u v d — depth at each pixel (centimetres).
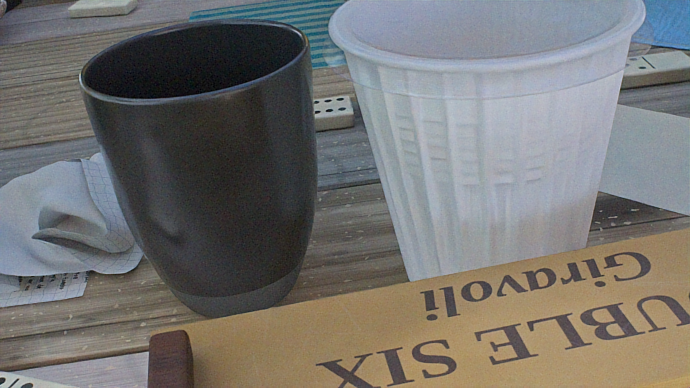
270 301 33.5
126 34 68.1
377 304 24.0
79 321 34.8
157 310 34.9
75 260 38.6
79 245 38.7
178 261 31.2
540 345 21.8
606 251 25.1
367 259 36.6
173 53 34.7
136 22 70.5
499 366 21.2
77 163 39.6
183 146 28.3
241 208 29.9
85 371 31.9
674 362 20.7
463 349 21.9
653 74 48.8
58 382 31.5
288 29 32.9
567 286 23.8
